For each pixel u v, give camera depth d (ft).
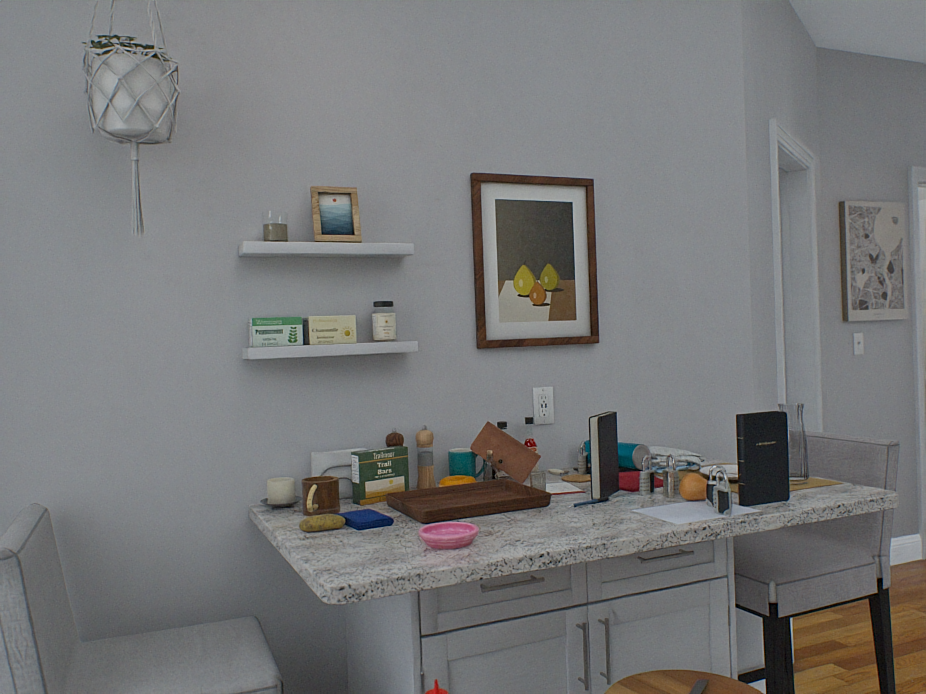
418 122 7.714
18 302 6.345
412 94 7.691
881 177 14.516
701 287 9.088
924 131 14.981
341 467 7.130
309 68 7.290
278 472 7.162
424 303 7.732
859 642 11.125
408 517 6.336
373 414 7.521
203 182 6.913
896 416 14.648
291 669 7.202
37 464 6.394
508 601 6.103
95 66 5.983
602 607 6.442
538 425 8.232
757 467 6.322
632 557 6.589
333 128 7.377
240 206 7.038
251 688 5.385
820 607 7.469
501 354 8.064
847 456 8.146
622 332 8.653
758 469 6.326
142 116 5.990
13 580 4.867
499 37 8.069
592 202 8.413
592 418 6.707
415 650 5.793
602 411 8.546
